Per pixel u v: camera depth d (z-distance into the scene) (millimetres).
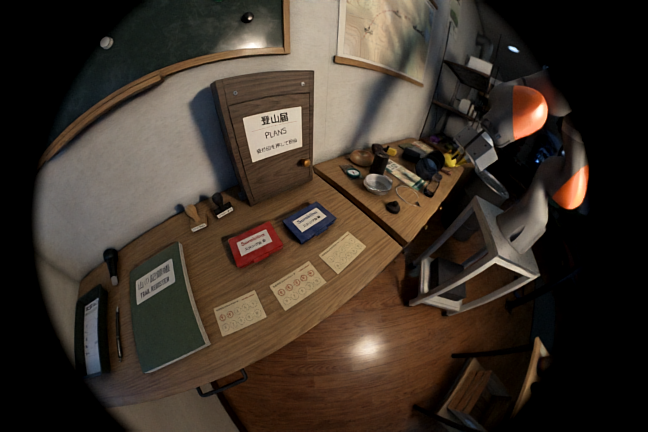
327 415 534
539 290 459
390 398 573
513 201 2034
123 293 207
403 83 560
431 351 743
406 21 282
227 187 462
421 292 873
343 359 790
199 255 301
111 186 204
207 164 373
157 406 178
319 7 196
